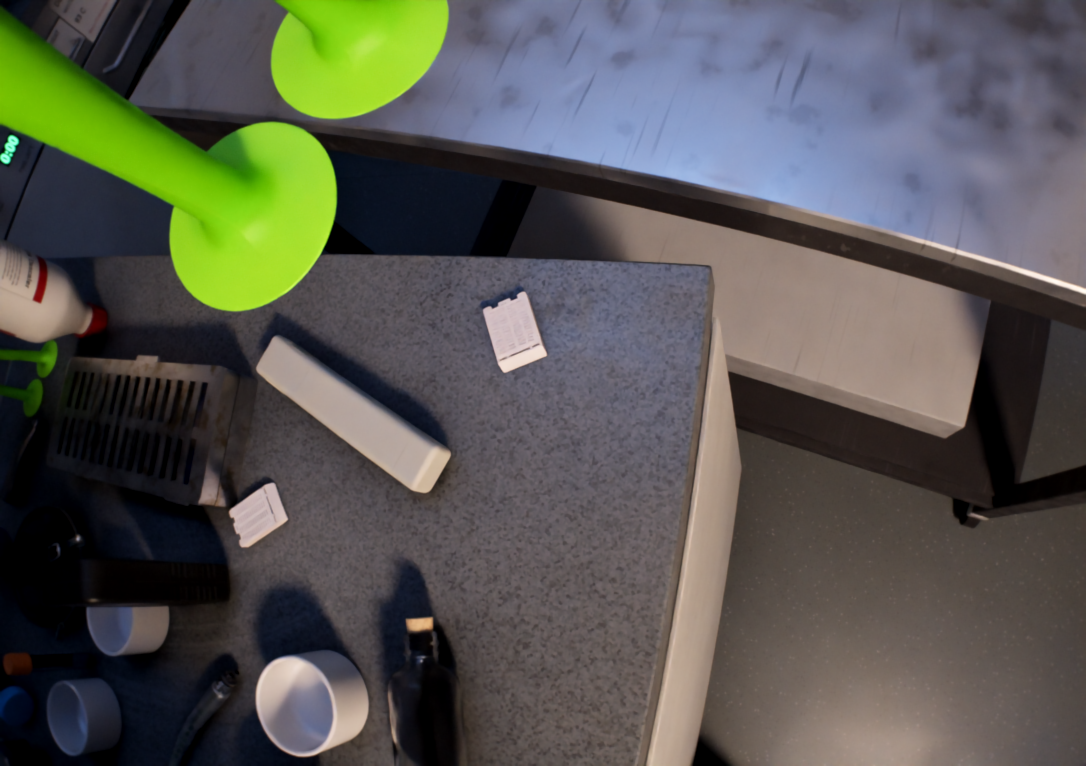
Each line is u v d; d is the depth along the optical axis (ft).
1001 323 3.000
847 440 3.117
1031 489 2.404
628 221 3.465
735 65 1.179
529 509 1.166
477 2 1.443
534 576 1.129
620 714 1.015
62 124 0.199
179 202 0.311
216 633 1.300
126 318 1.679
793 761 3.327
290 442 1.370
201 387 1.357
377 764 1.111
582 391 1.198
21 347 1.856
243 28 1.744
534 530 1.152
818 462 3.793
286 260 0.372
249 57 1.681
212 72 1.725
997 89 0.999
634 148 1.194
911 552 3.466
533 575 1.130
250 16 1.753
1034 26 1.002
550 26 1.348
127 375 1.455
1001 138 0.975
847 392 2.899
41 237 3.426
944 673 3.198
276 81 0.395
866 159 1.047
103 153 0.232
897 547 3.501
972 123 1.000
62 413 1.514
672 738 1.440
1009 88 0.991
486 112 1.329
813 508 3.727
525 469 1.190
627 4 1.302
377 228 5.342
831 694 3.379
